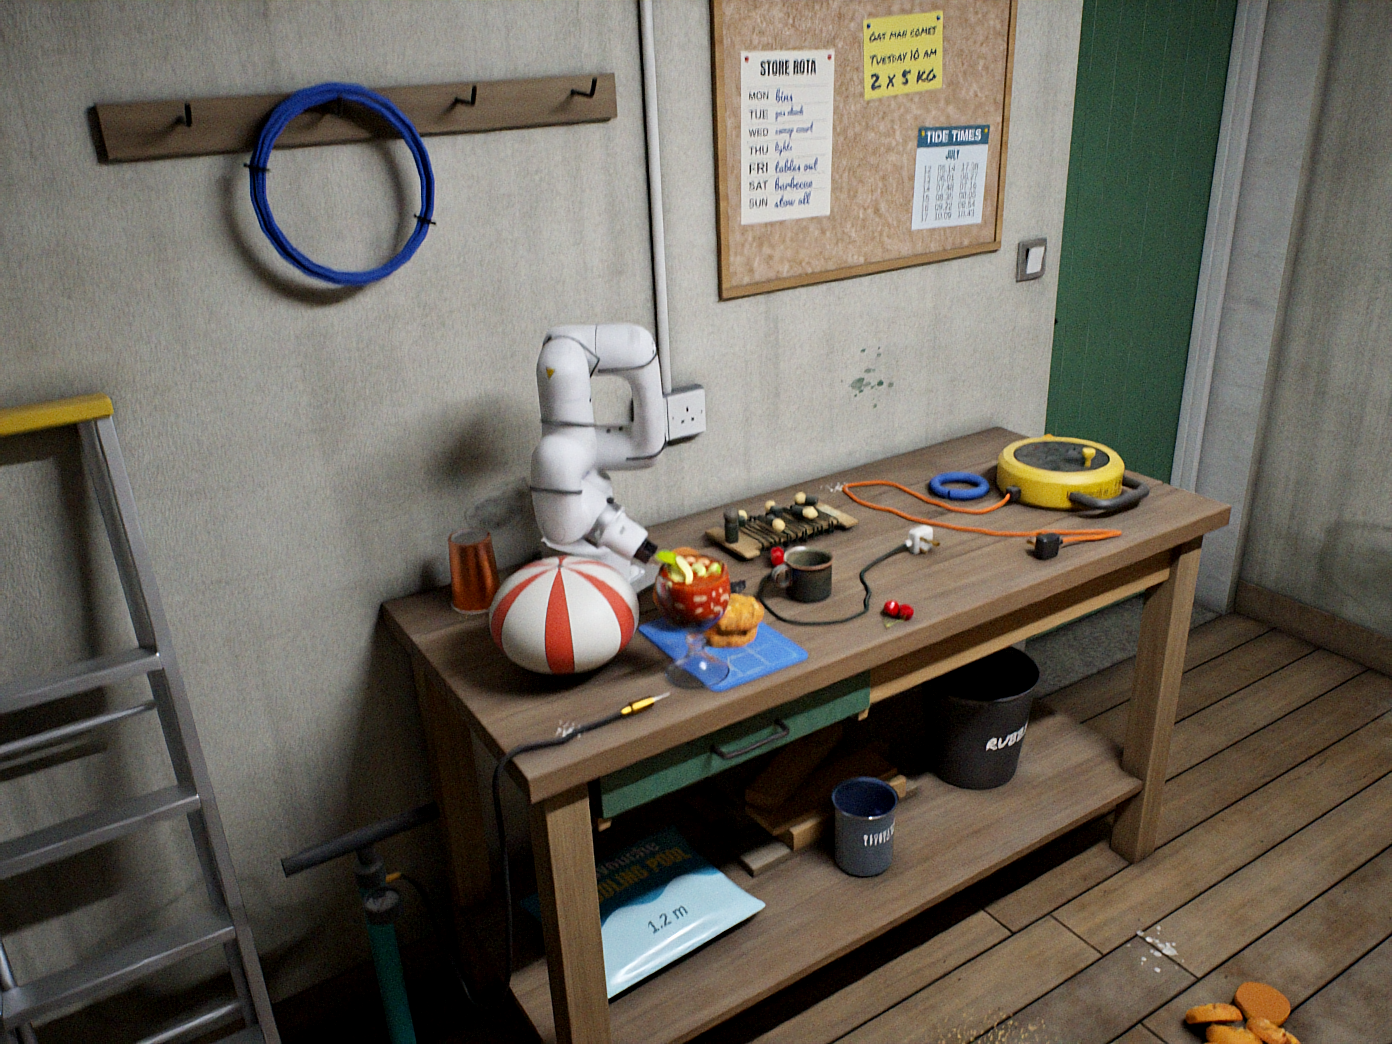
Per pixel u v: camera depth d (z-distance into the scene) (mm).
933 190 2306
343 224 1709
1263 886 2425
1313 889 2411
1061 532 2083
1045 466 2204
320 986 2132
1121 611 3563
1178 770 2807
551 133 1840
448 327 1852
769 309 2192
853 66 2103
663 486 2192
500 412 1952
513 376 1943
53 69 1452
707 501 2263
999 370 2604
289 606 1859
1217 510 2158
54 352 1556
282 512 1802
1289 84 2956
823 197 2163
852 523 2125
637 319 2040
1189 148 3064
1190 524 2118
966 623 1850
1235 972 2212
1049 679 3214
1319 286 3070
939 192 2317
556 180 1870
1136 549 2048
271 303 1690
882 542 2085
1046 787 2412
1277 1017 2074
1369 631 3177
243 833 1947
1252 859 2505
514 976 1985
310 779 1983
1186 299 3274
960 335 2499
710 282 2099
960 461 2452
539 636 1570
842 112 2124
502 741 1542
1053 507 2177
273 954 2058
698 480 2234
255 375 1711
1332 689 3119
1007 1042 2082
